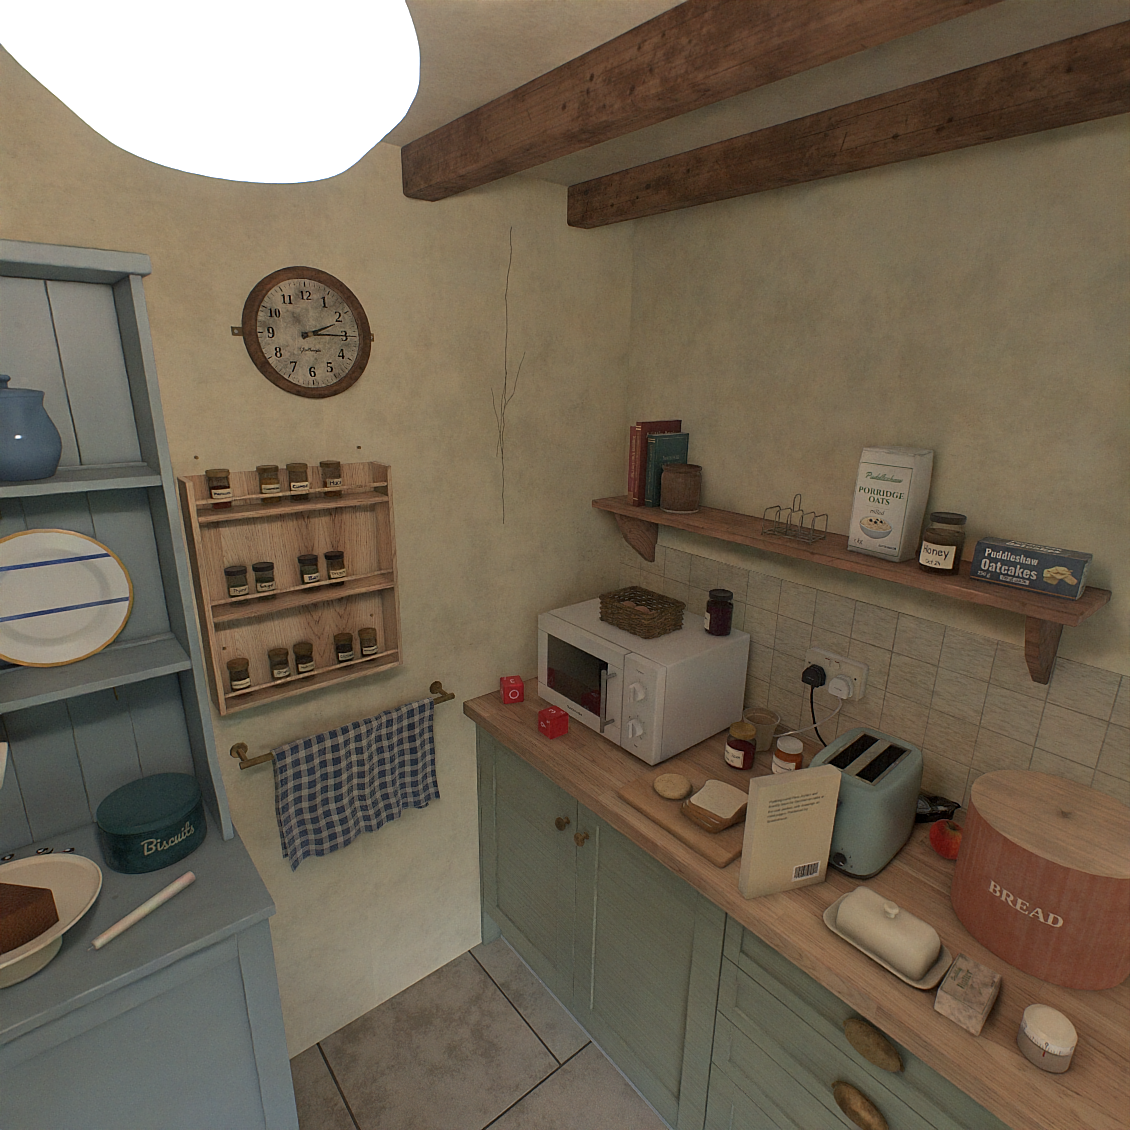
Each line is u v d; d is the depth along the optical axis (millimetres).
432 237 1546
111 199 1162
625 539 1996
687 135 1351
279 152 336
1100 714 1247
